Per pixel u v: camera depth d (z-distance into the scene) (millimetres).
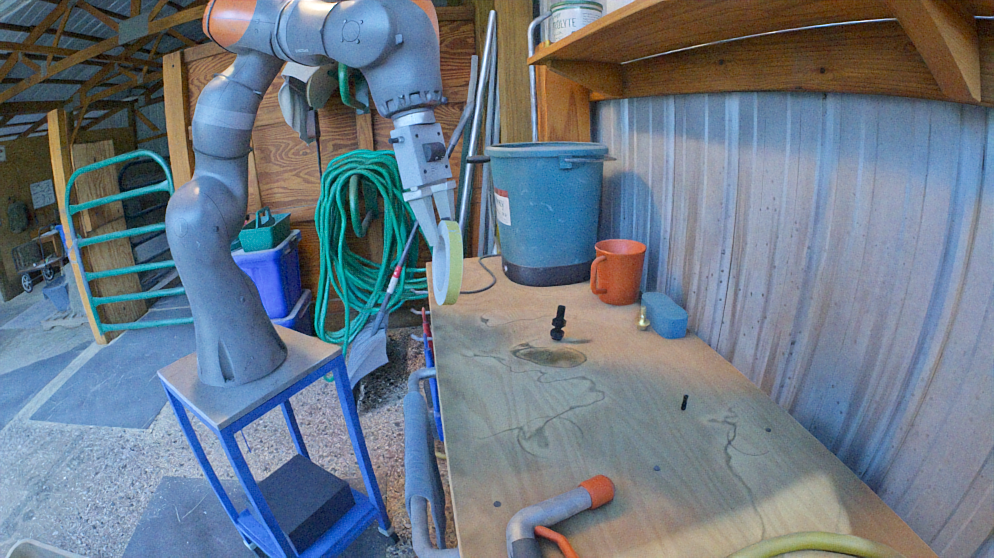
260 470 1532
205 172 773
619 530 390
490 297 1014
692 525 378
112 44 3056
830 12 326
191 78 2060
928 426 313
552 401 624
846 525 314
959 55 176
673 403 590
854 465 427
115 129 6474
